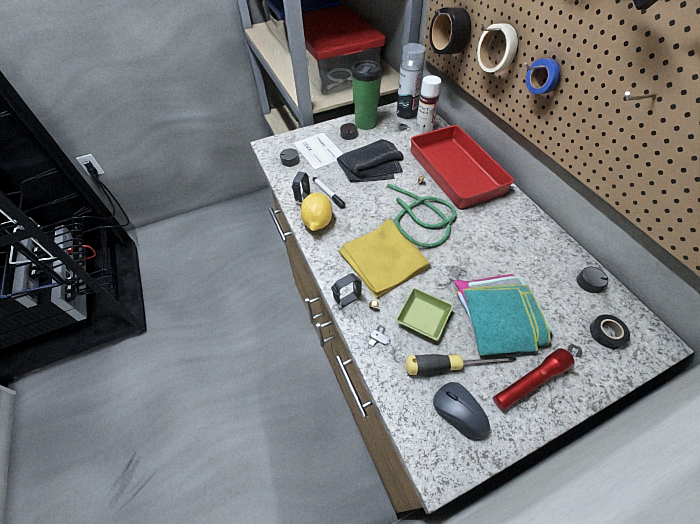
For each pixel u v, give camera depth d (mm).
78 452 1380
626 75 584
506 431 582
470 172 962
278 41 1430
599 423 654
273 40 1437
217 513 1258
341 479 1314
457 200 868
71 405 1487
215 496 1288
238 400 1490
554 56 688
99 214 1676
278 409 1466
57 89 1438
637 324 690
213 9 1465
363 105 1019
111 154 1717
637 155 613
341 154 1018
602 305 717
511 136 891
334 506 1265
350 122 1114
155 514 1258
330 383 1526
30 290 1272
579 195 772
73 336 1582
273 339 1651
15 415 1465
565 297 729
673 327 680
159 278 1866
